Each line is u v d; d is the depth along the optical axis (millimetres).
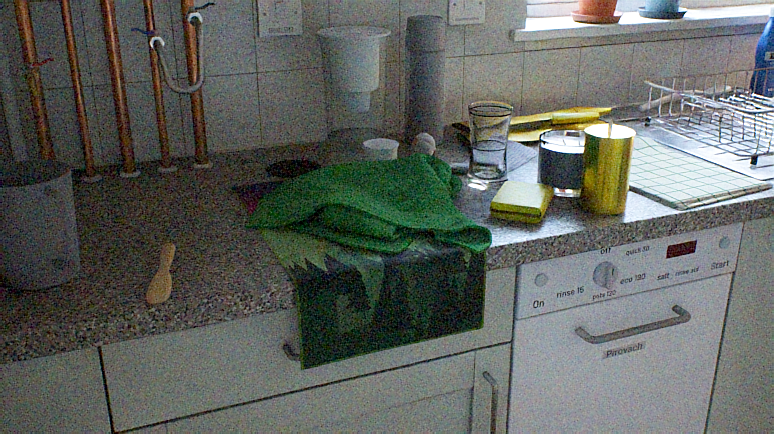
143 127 1447
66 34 1270
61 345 896
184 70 1440
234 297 961
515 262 1115
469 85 1685
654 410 1411
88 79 1381
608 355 1315
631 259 1252
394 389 1160
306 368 1029
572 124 1636
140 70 1410
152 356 989
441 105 1533
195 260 1051
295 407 1102
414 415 1202
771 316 1461
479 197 1277
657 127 1616
